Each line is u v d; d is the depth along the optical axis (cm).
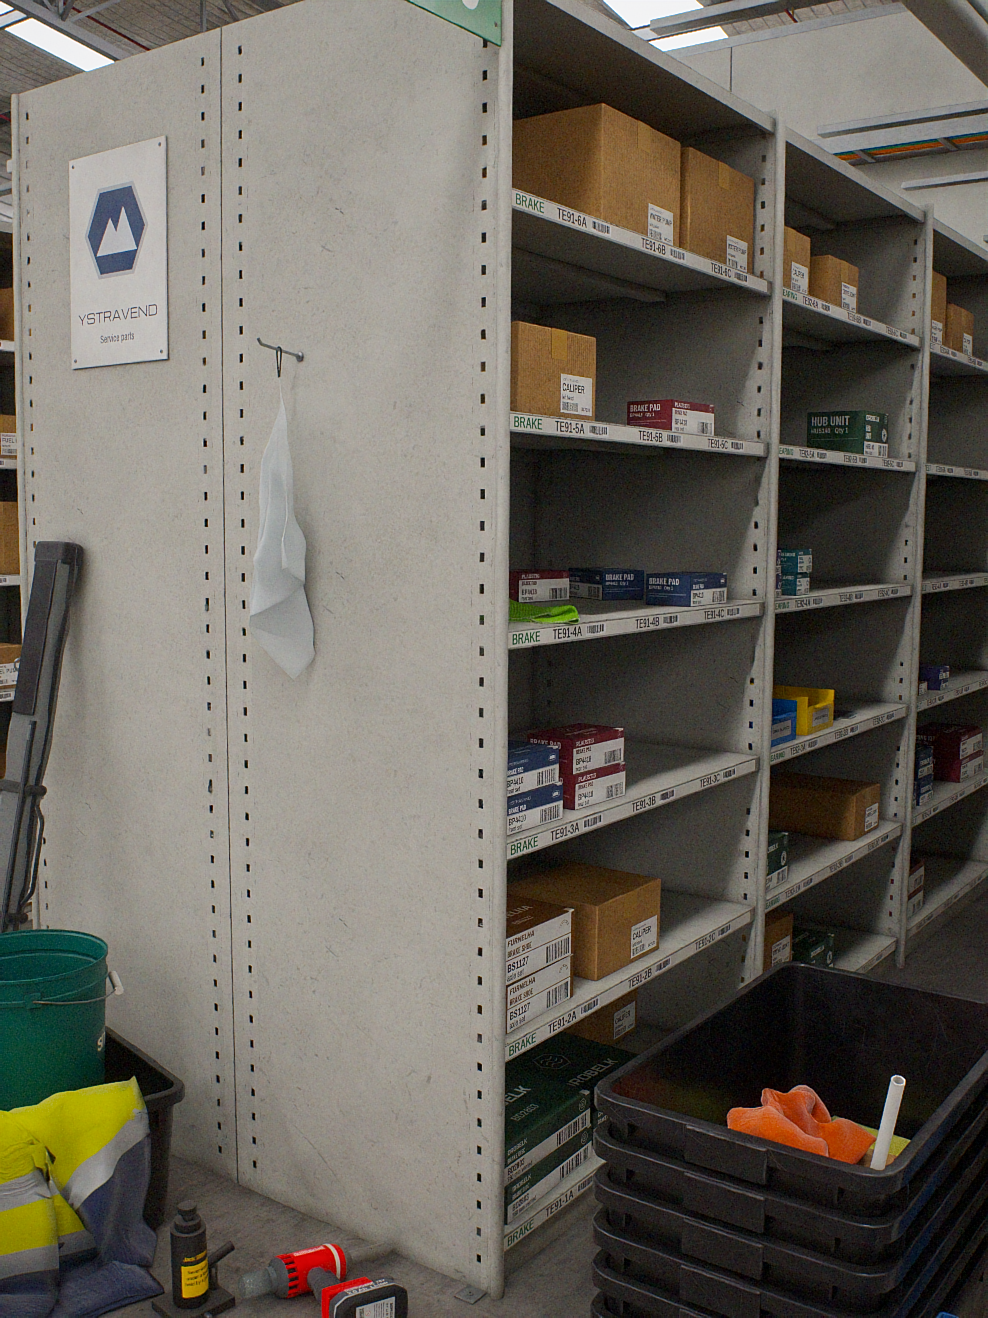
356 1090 234.3
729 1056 198.0
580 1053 282.7
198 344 242.3
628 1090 173.4
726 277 264.4
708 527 296.5
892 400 371.3
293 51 222.5
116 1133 222.1
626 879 264.9
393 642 220.1
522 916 233.3
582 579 295.2
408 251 211.3
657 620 250.4
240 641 242.1
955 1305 171.3
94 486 263.7
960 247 406.6
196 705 250.8
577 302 311.3
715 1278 157.5
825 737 324.8
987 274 449.2
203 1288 212.2
